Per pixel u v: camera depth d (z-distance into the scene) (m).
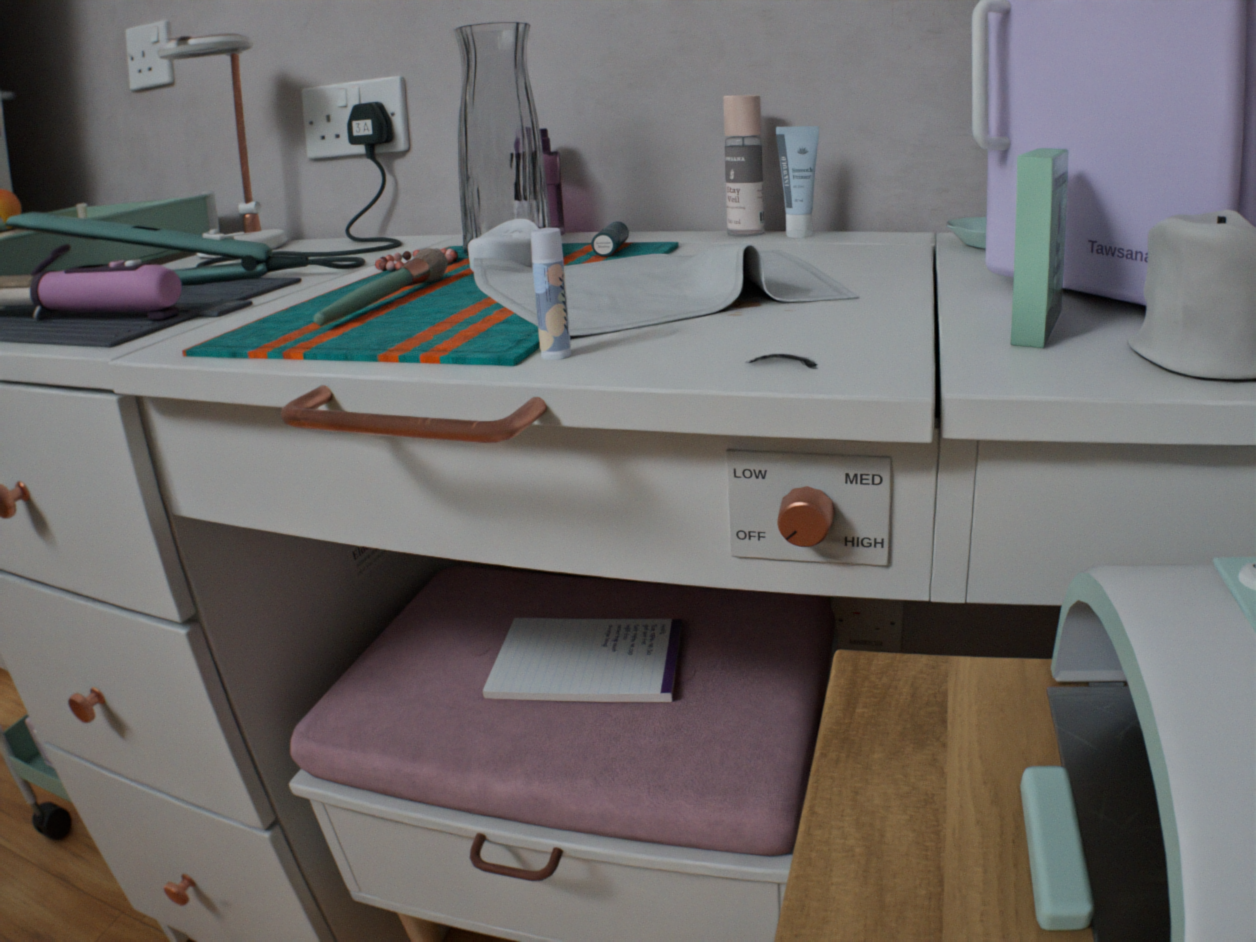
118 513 0.500
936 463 0.402
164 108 0.968
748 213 0.813
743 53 0.830
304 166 0.952
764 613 0.742
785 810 0.521
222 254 0.670
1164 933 0.219
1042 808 0.267
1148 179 0.463
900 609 0.963
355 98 0.903
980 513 0.405
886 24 0.798
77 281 0.539
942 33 0.791
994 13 0.529
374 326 0.504
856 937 0.234
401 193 0.938
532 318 0.504
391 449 0.457
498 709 0.611
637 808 0.525
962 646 0.974
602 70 0.859
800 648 0.690
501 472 0.447
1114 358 0.417
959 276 0.619
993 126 0.550
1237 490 0.379
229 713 0.555
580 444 0.433
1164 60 0.438
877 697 0.353
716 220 0.883
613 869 0.555
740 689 0.639
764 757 0.564
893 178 0.839
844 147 0.839
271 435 0.473
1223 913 0.158
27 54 0.990
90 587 0.533
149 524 0.496
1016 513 0.402
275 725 0.603
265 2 0.902
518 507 0.452
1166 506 0.388
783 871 0.517
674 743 0.579
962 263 0.668
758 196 0.814
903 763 0.312
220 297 0.617
